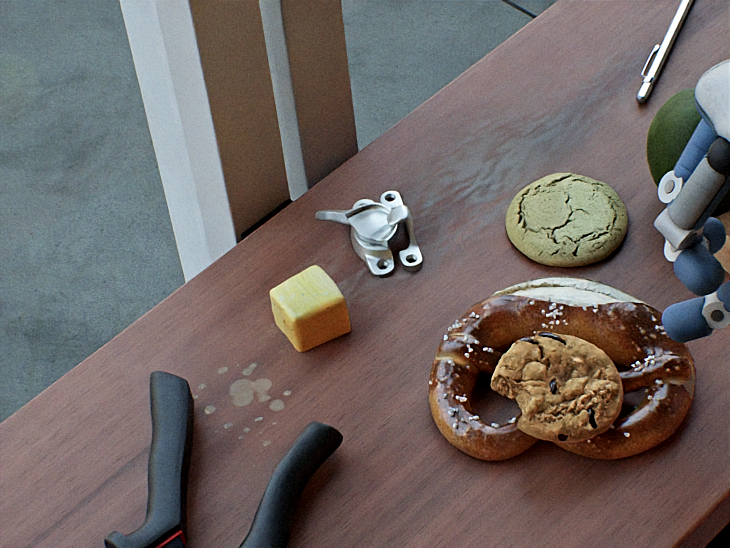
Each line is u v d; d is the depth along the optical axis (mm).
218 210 1145
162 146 1151
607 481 960
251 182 1133
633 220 1087
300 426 1002
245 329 1053
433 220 1100
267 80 1092
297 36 1125
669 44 1182
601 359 974
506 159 1130
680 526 937
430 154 1139
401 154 1141
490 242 1084
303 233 1102
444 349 998
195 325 1058
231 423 1006
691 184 861
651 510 946
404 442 988
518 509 953
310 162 1204
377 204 1092
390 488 968
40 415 1022
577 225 1070
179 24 1031
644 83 1157
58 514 975
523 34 1210
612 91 1165
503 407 999
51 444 1007
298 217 1111
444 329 1041
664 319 929
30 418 1021
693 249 894
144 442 1003
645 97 1150
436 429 993
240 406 1015
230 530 958
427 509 957
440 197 1113
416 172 1129
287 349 1040
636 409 970
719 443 971
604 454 962
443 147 1143
